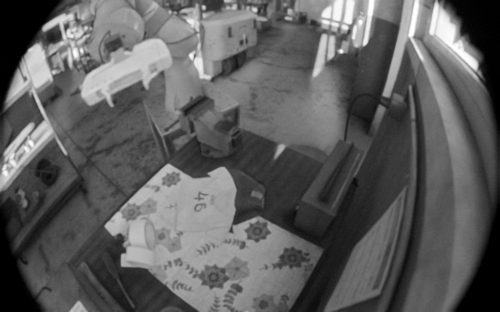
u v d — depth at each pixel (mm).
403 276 194
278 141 2274
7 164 965
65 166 1736
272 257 639
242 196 759
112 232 675
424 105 370
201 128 873
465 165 182
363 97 2377
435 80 359
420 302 127
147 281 574
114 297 521
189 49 854
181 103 1056
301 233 690
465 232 126
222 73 3240
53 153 2237
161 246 655
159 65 390
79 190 1851
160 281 578
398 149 528
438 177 215
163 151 1498
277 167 874
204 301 546
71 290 411
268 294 562
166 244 661
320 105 2734
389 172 545
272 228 703
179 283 578
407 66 718
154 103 1167
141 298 534
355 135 2357
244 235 689
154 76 3419
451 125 237
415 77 520
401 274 202
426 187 247
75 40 3276
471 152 198
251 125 2444
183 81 991
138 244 569
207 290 569
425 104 363
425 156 292
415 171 296
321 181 625
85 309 384
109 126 2529
